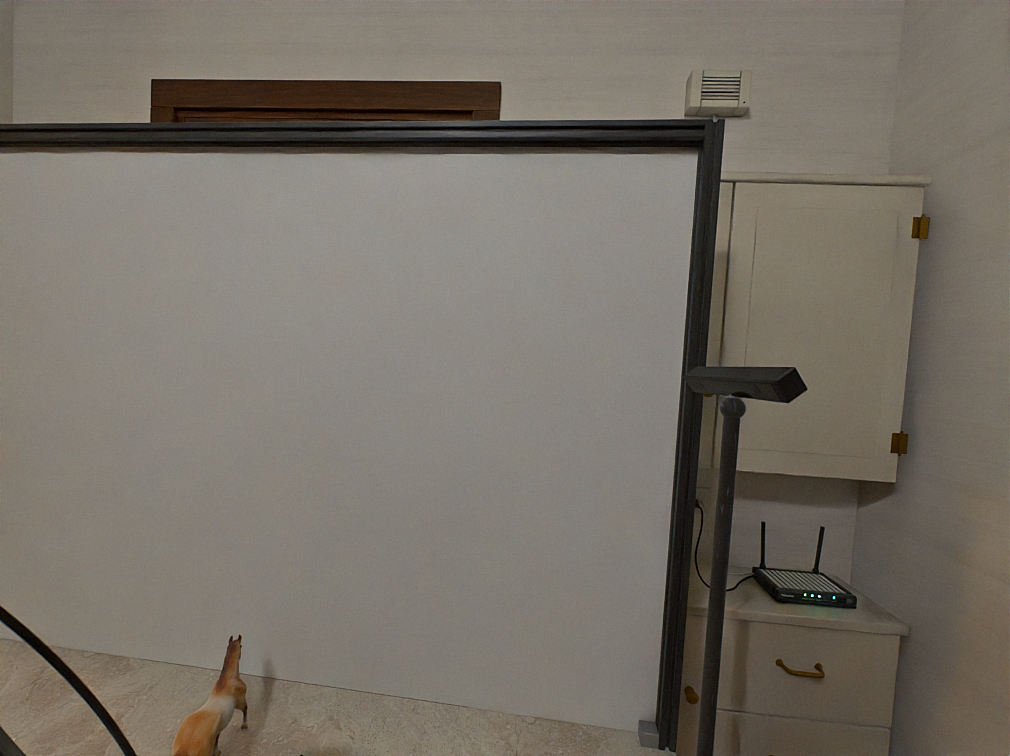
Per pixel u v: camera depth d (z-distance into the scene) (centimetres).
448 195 72.0
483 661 74.4
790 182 94.9
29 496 83.5
